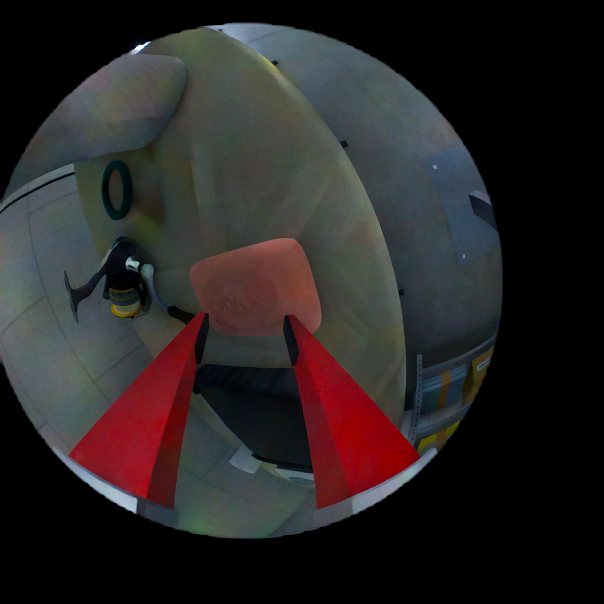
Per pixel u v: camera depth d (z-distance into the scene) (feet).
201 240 0.591
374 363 0.470
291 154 0.378
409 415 2.829
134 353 1.407
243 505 1.440
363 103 1.898
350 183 0.350
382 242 0.373
